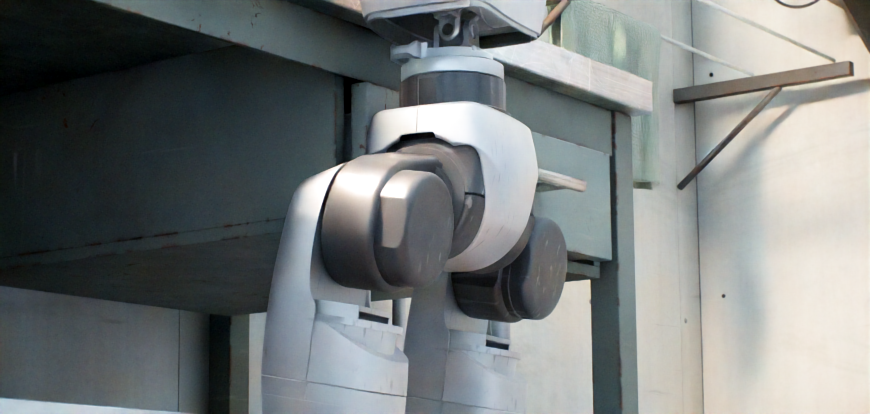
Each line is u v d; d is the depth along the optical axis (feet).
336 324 4.641
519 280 5.265
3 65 5.861
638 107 6.501
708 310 10.821
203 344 7.537
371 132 5.019
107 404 7.088
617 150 6.485
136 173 5.797
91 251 5.872
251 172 5.512
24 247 6.060
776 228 10.632
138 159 5.800
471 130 4.891
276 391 4.670
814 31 10.651
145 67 5.835
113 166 5.862
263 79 5.532
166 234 5.690
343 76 5.350
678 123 10.883
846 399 10.249
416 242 4.633
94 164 5.915
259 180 5.489
